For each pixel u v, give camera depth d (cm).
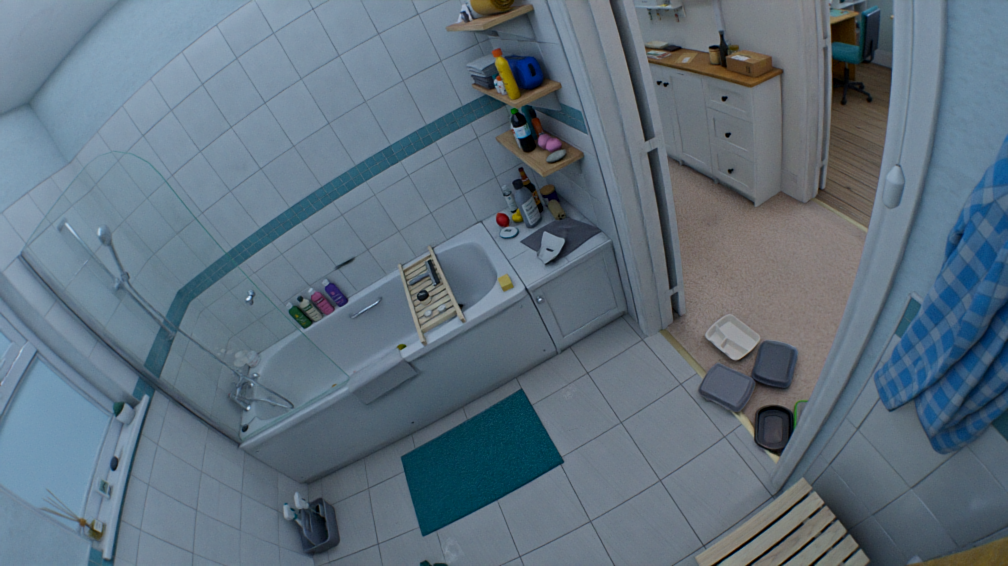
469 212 225.7
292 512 172.2
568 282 186.8
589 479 161.3
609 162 136.1
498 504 167.3
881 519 66.4
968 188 29.3
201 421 155.8
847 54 244.8
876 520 68.8
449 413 213.1
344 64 160.6
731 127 214.4
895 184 29.1
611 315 209.7
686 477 145.4
